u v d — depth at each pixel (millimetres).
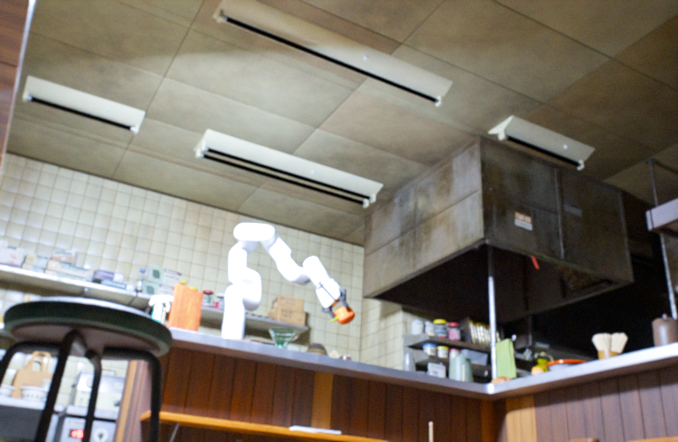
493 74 3407
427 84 3458
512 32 3120
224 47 3329
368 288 4633
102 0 3075
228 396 2786
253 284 3213
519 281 5039
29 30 3293
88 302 1090
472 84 3492
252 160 4218
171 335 1212
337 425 2977
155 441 1138
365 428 3039
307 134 4020
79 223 4500
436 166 4243
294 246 5247
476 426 3339
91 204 4585
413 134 3955
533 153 4076
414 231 4280
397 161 4252
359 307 5338
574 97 3545
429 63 3356
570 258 3926
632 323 5458
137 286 4299
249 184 4647
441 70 3401
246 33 3225
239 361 2863
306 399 2950
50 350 1177
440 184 4157
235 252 3226
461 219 3862
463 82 3481
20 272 3968
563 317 5129
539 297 4805
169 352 2733
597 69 3327
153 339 1161
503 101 3612
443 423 3250
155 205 4808
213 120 3935
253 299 3153
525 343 4880
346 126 3916
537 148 3872
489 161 3884
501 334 4835
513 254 5179
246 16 3057
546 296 4748
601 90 3478
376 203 4807
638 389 2707
